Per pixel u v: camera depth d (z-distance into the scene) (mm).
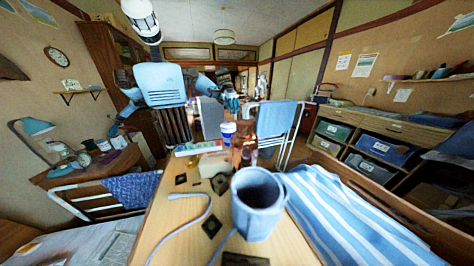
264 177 234
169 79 627
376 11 1048
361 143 1146
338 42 1492
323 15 1600
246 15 1921
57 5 696
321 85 1886
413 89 922
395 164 887
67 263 373
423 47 833
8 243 403
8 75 455
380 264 279
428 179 872
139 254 193
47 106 610
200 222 251
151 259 188
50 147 584
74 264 372
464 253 289
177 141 841
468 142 480
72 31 783
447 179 791
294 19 2004
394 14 932
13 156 466
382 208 451
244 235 211
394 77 963
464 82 717
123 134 1197
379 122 954
